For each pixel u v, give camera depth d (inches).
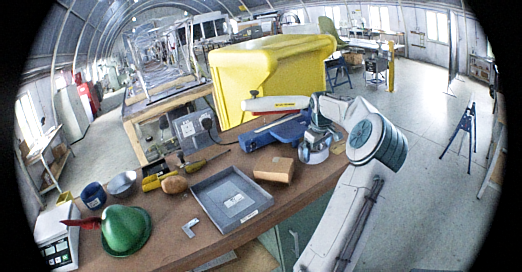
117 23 460.55
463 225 45.62
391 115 118.63
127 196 32.37
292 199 27.72
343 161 32.36
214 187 31.82
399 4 206.48
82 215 28.37
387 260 48.30
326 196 32.06
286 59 61.76
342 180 14.73
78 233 23.55
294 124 39.20
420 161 79.57
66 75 207.36
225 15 559.84
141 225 25.10
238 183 31.87
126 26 640.05
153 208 29.39
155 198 31.34
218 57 63.54
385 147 12.57
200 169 36.56
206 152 41.03
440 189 63.07
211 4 589.17
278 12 392.47
